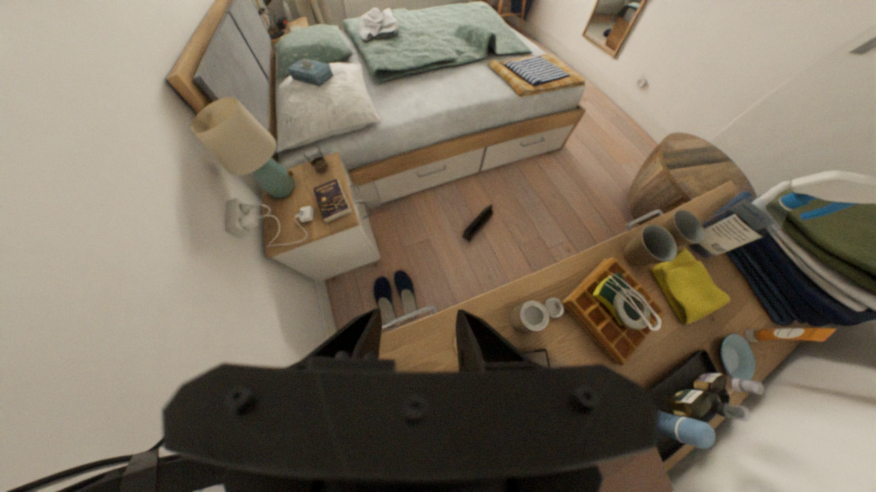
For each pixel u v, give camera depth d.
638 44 1.517
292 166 1.031
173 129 0.519
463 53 1.309
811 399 0.289
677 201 1.027
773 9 0.866
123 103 0.370
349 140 1.056
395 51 1.284
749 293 0.423
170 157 0.494
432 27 1.492
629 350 0.371
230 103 0.609
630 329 0.387
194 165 0.581
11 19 0.263
